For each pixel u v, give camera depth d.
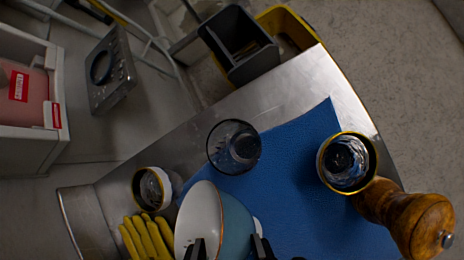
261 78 0.225
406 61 0.859
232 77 0.601
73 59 0.407
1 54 0.142
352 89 0.189
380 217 0.114
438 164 0.722
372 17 0.951
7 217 0.130
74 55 0.415
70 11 0.445
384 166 0.168
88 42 0.491
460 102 0.683
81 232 0.228
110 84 0.379
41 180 0.219
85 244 0.222
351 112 0.187
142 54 0.754
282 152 0.206
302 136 0.201
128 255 0.262
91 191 0.293
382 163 0.169
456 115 0.693
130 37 0.781
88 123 0.382
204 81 1.273
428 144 0.767
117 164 0.409
